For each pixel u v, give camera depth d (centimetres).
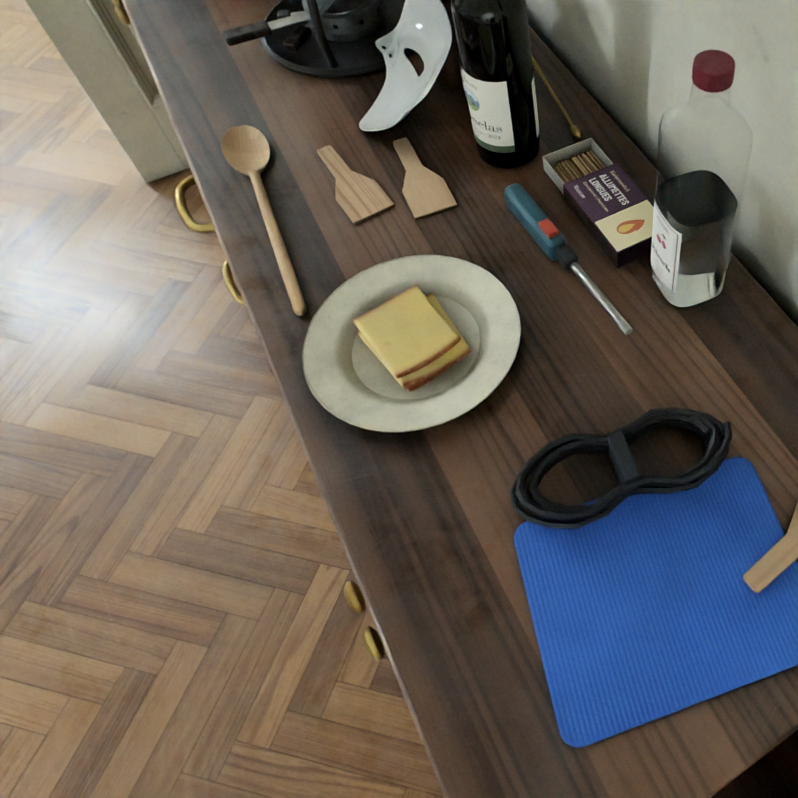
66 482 153.3
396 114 91.9
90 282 182.8
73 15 166.8
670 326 77.5
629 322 77.5
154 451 158.1
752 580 61.7
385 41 93.9
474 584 61.5
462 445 68.7
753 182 78.1
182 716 129.9
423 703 56.3
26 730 127.7
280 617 140.0
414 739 129.4
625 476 63.8
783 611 61.0
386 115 92.8
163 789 123.7
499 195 87.3
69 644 135.8
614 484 67.1
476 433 69.4
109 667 133.9
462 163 90.1
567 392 72.4
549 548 63.1
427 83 88.2
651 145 94.7
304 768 126.3
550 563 62.4
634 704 56.5
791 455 69.5
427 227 83.9
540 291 79.4
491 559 62.7
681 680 57.6
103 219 194.7
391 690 133.7
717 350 76.0
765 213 78.6
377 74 99.2
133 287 182.5
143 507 151.0
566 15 100.2
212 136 90.9
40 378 166.9
